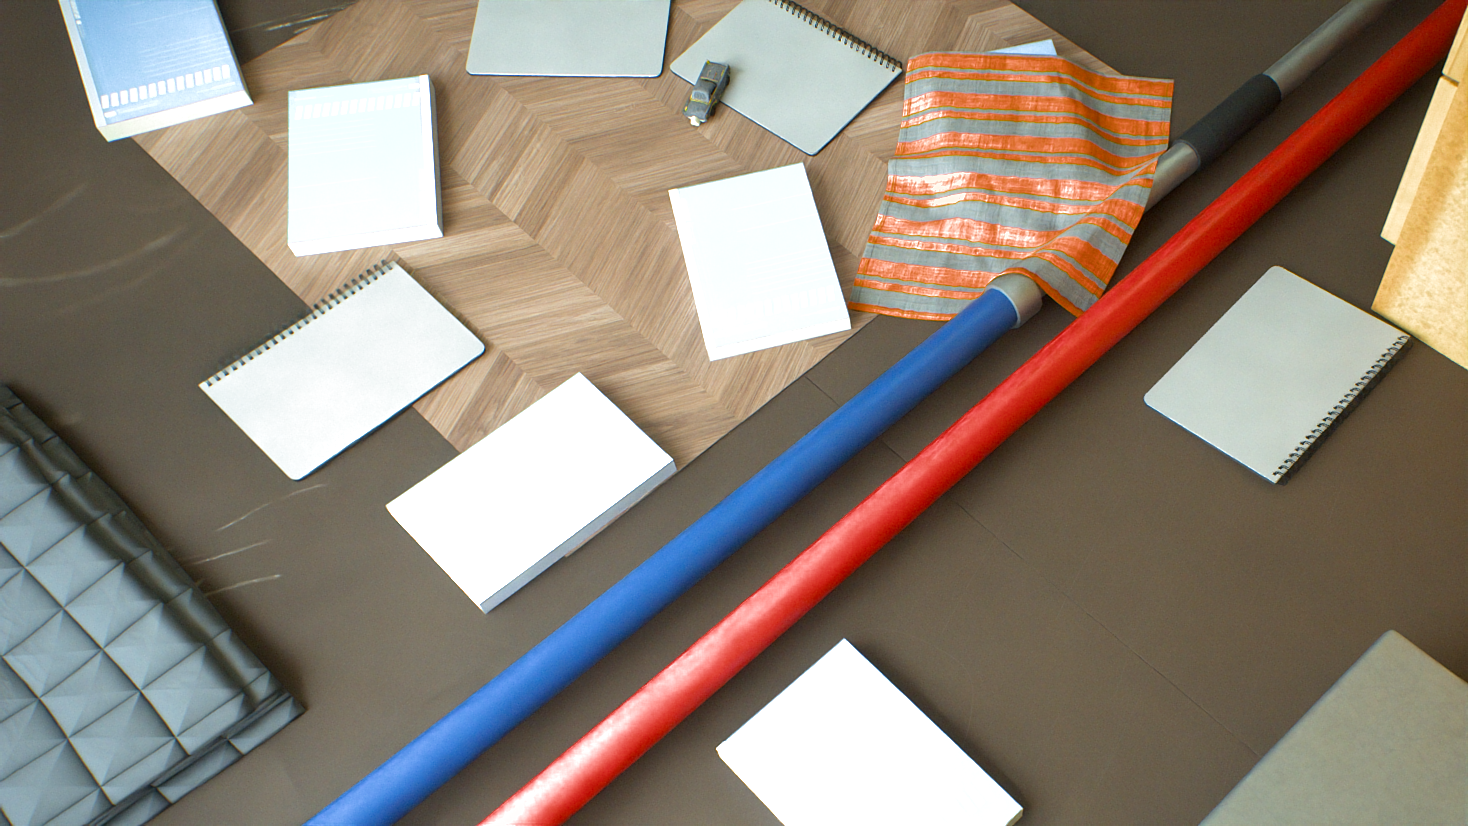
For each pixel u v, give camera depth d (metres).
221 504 1.274
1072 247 1.322
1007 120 1.449
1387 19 1.523
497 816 1.060
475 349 1.342
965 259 1.385
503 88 1.524
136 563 1.218
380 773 1.081
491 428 1.304
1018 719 1.139
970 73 1.485
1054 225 1.395
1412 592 1.184
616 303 1.374
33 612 1.197
